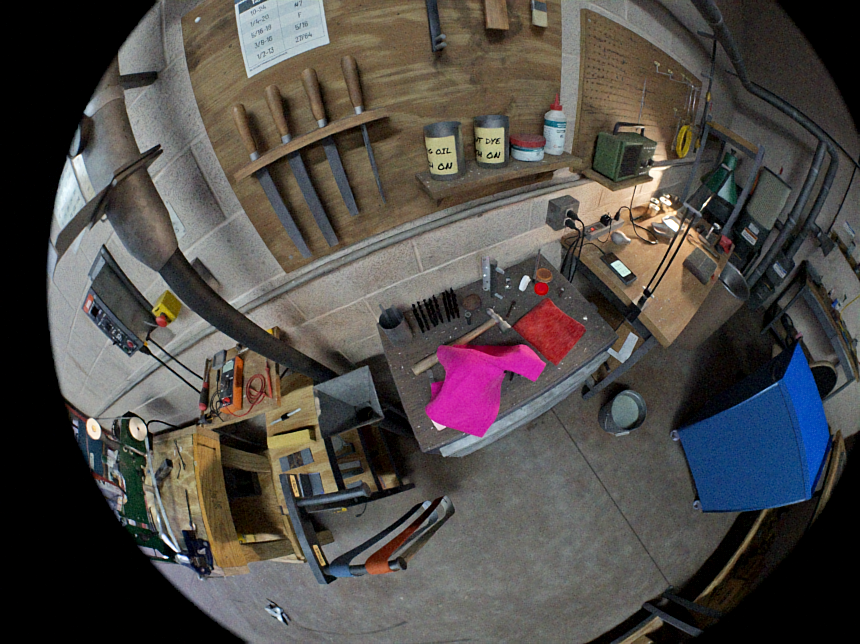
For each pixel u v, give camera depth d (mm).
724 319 1014
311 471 492
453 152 411
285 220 385
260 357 517
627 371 1364
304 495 403
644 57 428
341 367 885
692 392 1138
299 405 639
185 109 137
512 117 494
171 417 476
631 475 909
